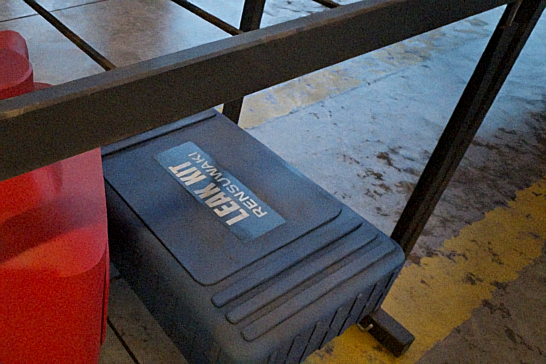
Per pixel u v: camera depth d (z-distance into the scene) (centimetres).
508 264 74.5
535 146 98.3
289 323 43.2
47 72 114.3
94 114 21.5
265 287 45.9
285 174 58.2
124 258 53.4
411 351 62.9
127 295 68.0
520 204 84.9
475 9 35.8
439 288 70.6
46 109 19.9
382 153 94.8
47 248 33.9
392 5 29.7
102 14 140.8
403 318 66.6
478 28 141.9
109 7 144.8
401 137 99.1
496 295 70.1
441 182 51.8
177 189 55.5
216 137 63.4
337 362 61.4
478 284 71.4
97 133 22.1
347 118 103.8
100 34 130.7
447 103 109.8
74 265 34.1
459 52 129.7
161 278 47.6
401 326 62.6
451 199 85.4
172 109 24.0
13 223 33.9
